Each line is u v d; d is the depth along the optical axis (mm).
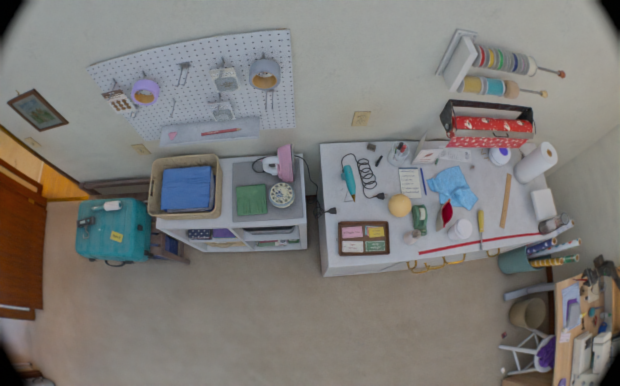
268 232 1752
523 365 1874
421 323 2047
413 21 793
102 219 1501
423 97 1178
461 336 2001
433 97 1177
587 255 1619
